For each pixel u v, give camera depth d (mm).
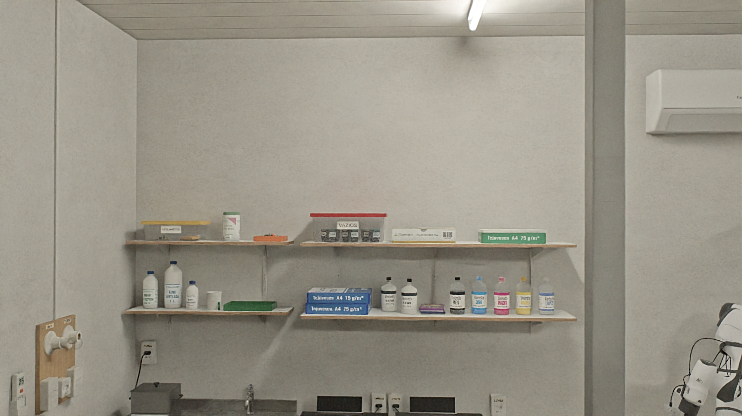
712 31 3348
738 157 3395
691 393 2824
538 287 3440
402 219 3476
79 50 2925
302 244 3197
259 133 3515
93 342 3065
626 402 3415
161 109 3541
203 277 3524
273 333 3504
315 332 3494
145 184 3542
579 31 3356
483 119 3459
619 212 1037
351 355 3484
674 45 3414
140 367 3414
